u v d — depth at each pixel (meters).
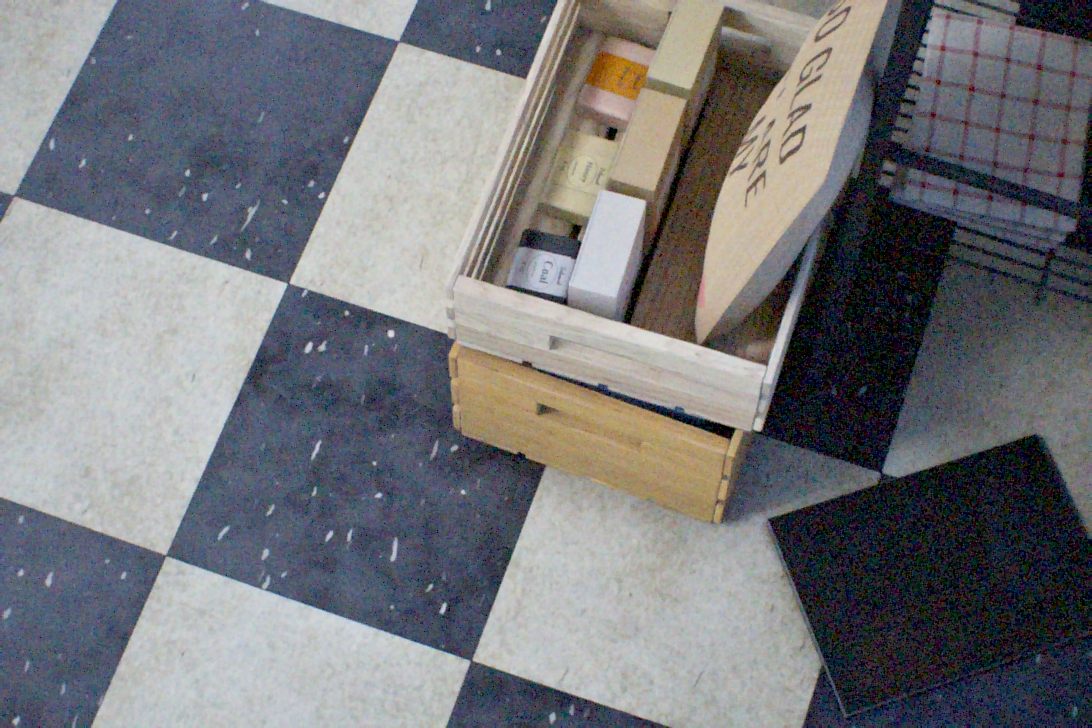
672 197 2.105
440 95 2.262
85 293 2.157
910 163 1.754
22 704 1.971
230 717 1.970
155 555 2.037
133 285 2.161
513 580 2.031
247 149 2.231
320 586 2.026
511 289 1.940
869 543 2.040
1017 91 1.946
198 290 2.160
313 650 1.999
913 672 1.985
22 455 2.079
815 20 1.985
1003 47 1.963
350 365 2.126
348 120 2.248
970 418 2.109
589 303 1.860
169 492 2.065
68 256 2.175
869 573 2.026
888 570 2.028
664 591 2.028
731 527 2.057
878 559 2.033
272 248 2.181
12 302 2.151
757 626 2.014
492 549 2.044
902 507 2.056
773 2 2.320
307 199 2.206
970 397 2.119
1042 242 1.913
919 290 2.170
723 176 2.024
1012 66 1.956
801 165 1.651
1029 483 2.068
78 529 2.047
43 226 2.189
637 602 2.023
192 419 2.098
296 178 2.217
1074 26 2.313
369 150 2.232
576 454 2.032
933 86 1.945
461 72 2.275
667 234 1.996
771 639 2.009
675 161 1.975
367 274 2.170
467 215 2.200
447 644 2.003
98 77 2.268
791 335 2.127
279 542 2.045
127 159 2.225
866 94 1.677
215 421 2.098
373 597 2.022
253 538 2.046
